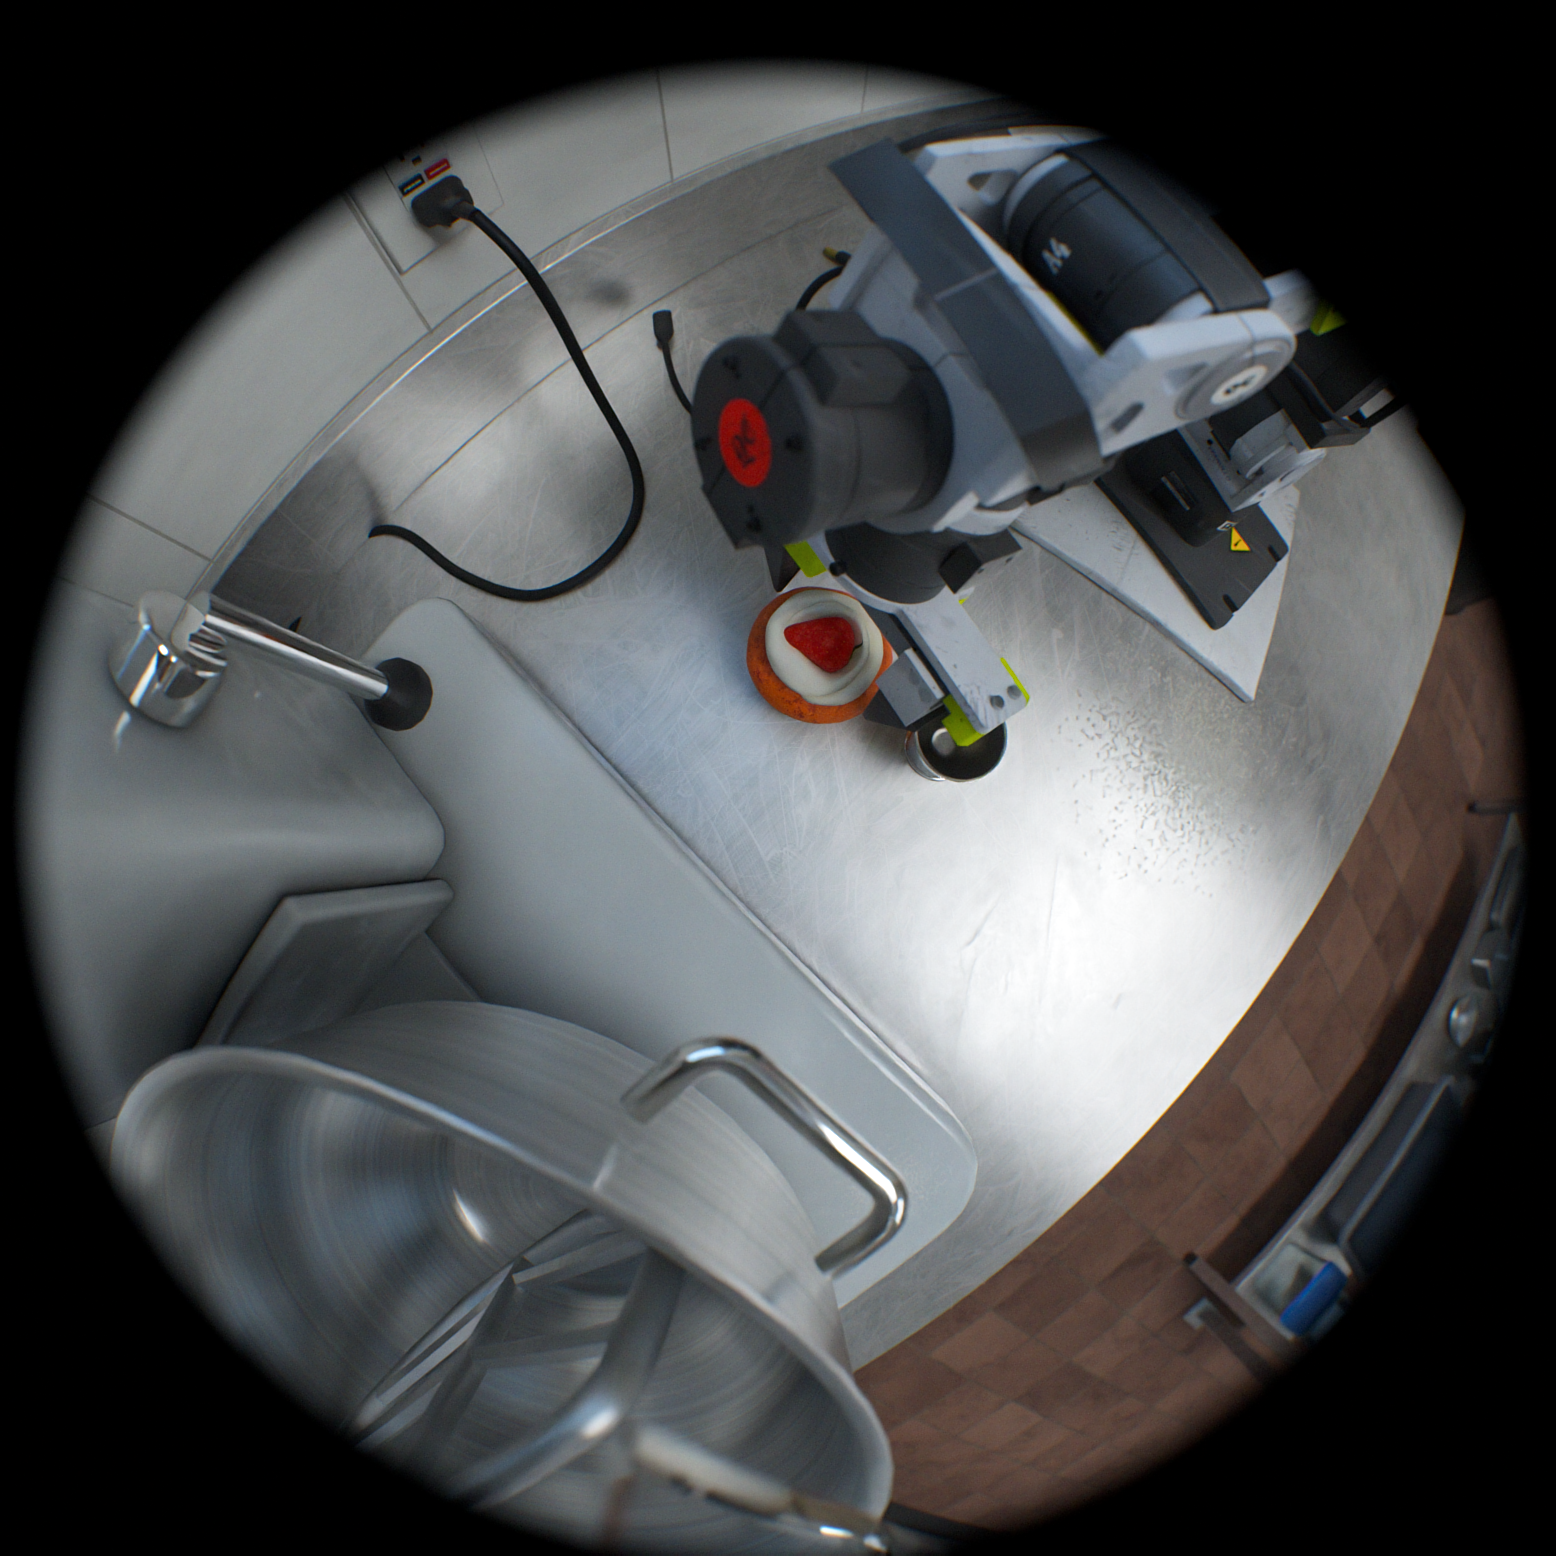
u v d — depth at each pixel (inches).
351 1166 10.02
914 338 5.55
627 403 15.80
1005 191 4.30
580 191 10.68
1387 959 50.80
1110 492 15.09
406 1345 9.04
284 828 7.24
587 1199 4.54
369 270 8.76
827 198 15.43
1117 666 15.63
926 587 9.50
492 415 15.58
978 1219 15.12
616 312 15.30
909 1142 12.87
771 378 5.10
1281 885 15.47
